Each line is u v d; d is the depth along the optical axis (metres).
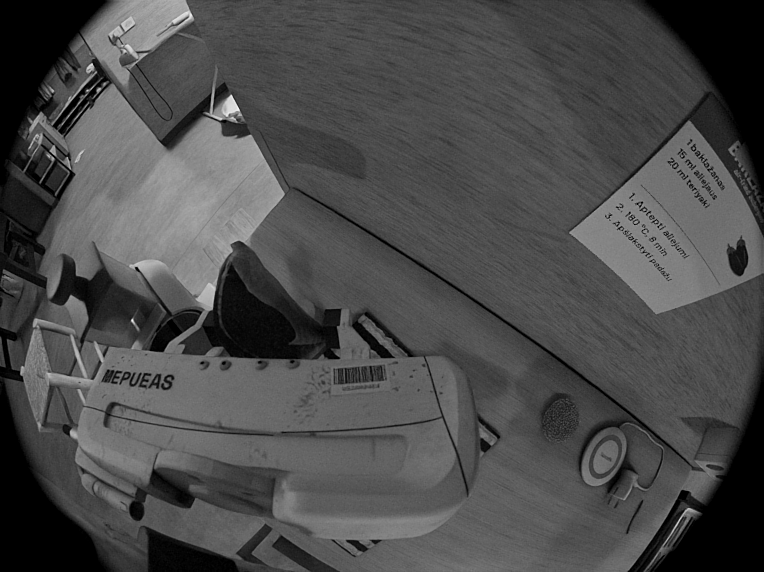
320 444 0.097
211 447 0.091
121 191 1.647
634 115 0.080
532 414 0.344
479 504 0.312
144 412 0.098
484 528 0.300
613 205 0.130
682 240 0.102
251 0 0.133
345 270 0.413
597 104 0.092
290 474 0.084
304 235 0.432
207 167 1.601
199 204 1.519
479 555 0.285
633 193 0.113
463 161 0.194
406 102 0.175
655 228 0.115
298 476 0.083
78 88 2.048
